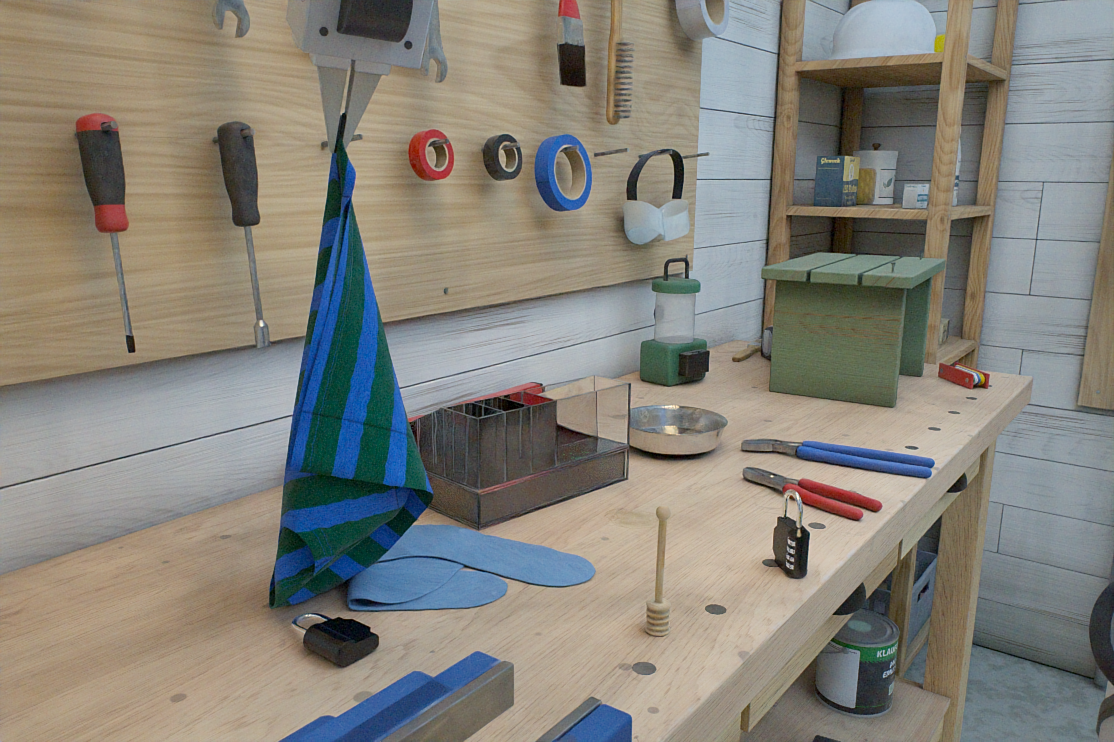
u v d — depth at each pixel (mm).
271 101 978
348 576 802
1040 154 2198
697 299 1892
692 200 1770
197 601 787
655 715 628
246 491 1047
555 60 1364
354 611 772
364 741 394
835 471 1150
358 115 701
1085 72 2114
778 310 1532
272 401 1059
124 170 859
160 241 898
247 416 1034
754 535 943
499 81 1269
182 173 906
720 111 1862
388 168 1125
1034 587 2378
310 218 1040
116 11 833
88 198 835
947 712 1814
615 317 1642
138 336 893
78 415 878
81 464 887
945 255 1919
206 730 606
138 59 855
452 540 905
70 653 701
